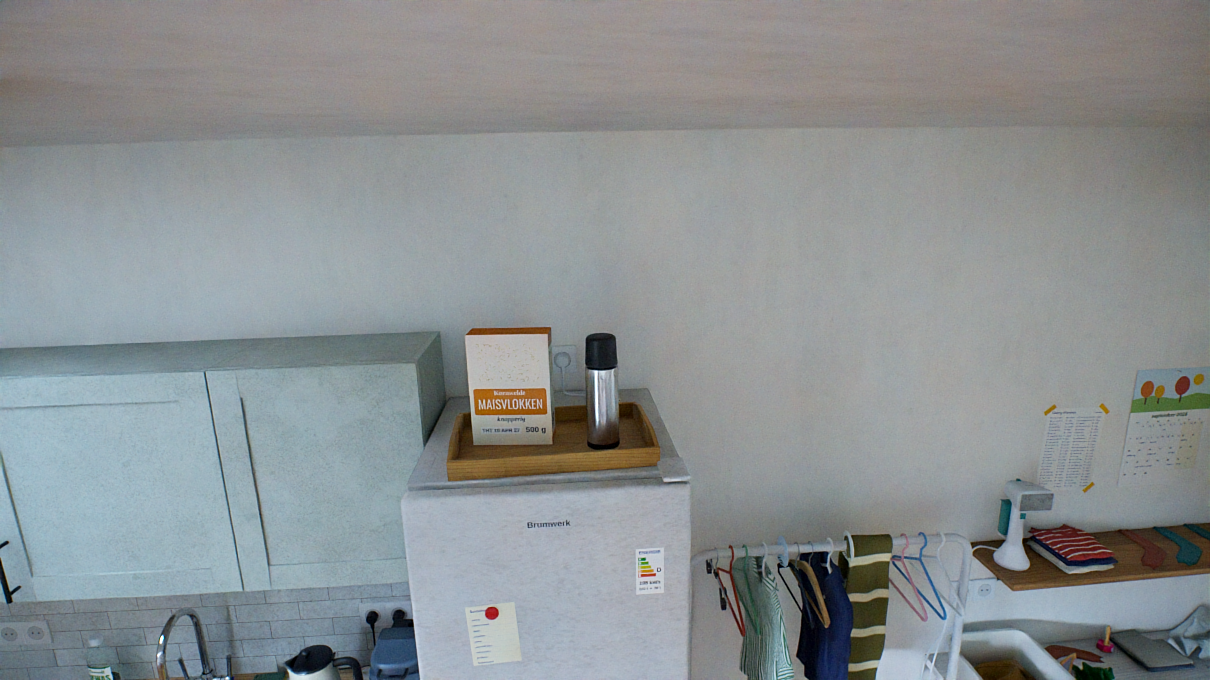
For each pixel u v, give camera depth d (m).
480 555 1.335
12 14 0.485
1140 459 2.161
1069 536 2.076
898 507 2.133
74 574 1.615
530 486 1.344
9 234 1.728
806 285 1.933
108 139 1.575
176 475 1.578
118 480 1.570
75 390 1.504
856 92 1.081
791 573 2.160
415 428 1.589
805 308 1.950
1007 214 1.930
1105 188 1.935
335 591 2.043
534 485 1.349
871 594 1.858
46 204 1.718
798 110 1.350
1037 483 2.153
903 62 0.804
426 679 1.394
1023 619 2.281
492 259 1.845
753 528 2.109
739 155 1.830
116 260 1.766
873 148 1.854
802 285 1.932
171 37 0.580
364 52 0.676
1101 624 2.315
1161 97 1.189
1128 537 2.163
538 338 1.466
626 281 1.889
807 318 1.957
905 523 2.149
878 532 2.149
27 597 1.614
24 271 1.753
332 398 1.564
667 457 1.461
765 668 1.805
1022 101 1.239
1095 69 0.868
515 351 1.475
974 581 2.214
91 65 0.688
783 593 2.175
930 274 1.955
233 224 1.768
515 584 1.357
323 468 1.603
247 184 1.747
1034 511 1.939
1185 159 1.933
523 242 1.840
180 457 1.568
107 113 1.087
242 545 1.625
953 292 1.974
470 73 0.821
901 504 2.131
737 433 2.027
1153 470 2.175
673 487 1.336
